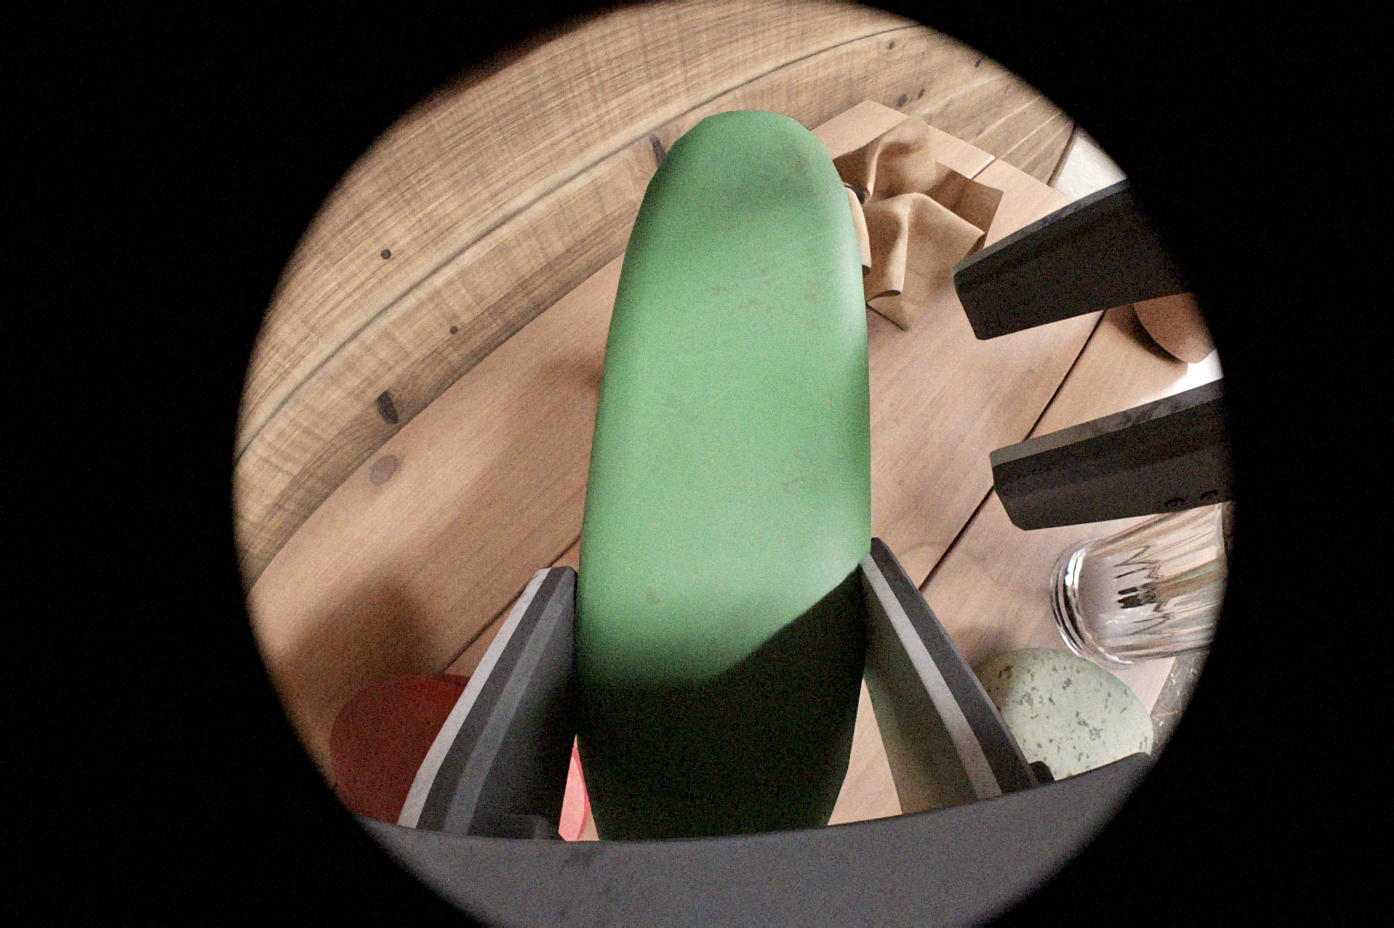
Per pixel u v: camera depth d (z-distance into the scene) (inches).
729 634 3.25
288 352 7.67
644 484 3.52
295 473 9.37
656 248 4.03
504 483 10.26
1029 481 2.66
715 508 3.46
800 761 3.04
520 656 2.75
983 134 29.21
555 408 10.99
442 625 9.05
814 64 13.30
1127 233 2.78
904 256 10.23
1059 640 8.49
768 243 3.99
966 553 9.27
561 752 2.96
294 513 9.91
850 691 3.21
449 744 2.13
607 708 3.17
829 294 3.86
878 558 3.43
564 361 11.53
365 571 9.55
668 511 3.47
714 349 3.76
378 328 9.15
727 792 3.00
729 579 3.34
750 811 2.97
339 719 7.46
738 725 3.11
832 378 3.68
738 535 3.41
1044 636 8.54
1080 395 10.65
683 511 3.46
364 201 7.11
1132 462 2.26
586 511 3.64
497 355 11.72
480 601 9.23
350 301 8.21
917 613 2.81
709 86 11.24
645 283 3.96
